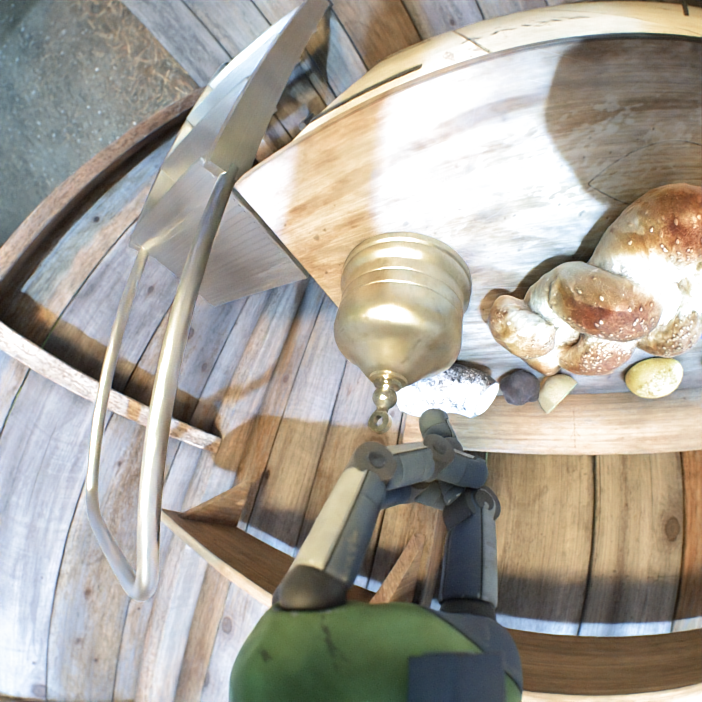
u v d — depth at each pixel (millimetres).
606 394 326
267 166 185
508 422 391
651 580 218
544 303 182
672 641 104
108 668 373
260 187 203
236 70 454
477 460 118
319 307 990
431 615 60
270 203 216
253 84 333
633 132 90
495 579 81
